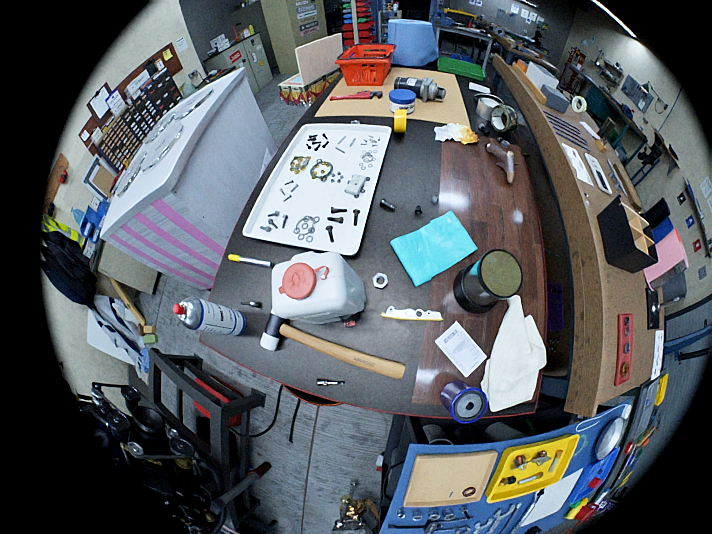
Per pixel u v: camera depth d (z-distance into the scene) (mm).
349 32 1904
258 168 1098
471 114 735
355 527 376
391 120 700
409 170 597
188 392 601
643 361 236
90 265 445
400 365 385
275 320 403
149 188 375
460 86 853
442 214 537
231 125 764
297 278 284
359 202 549
